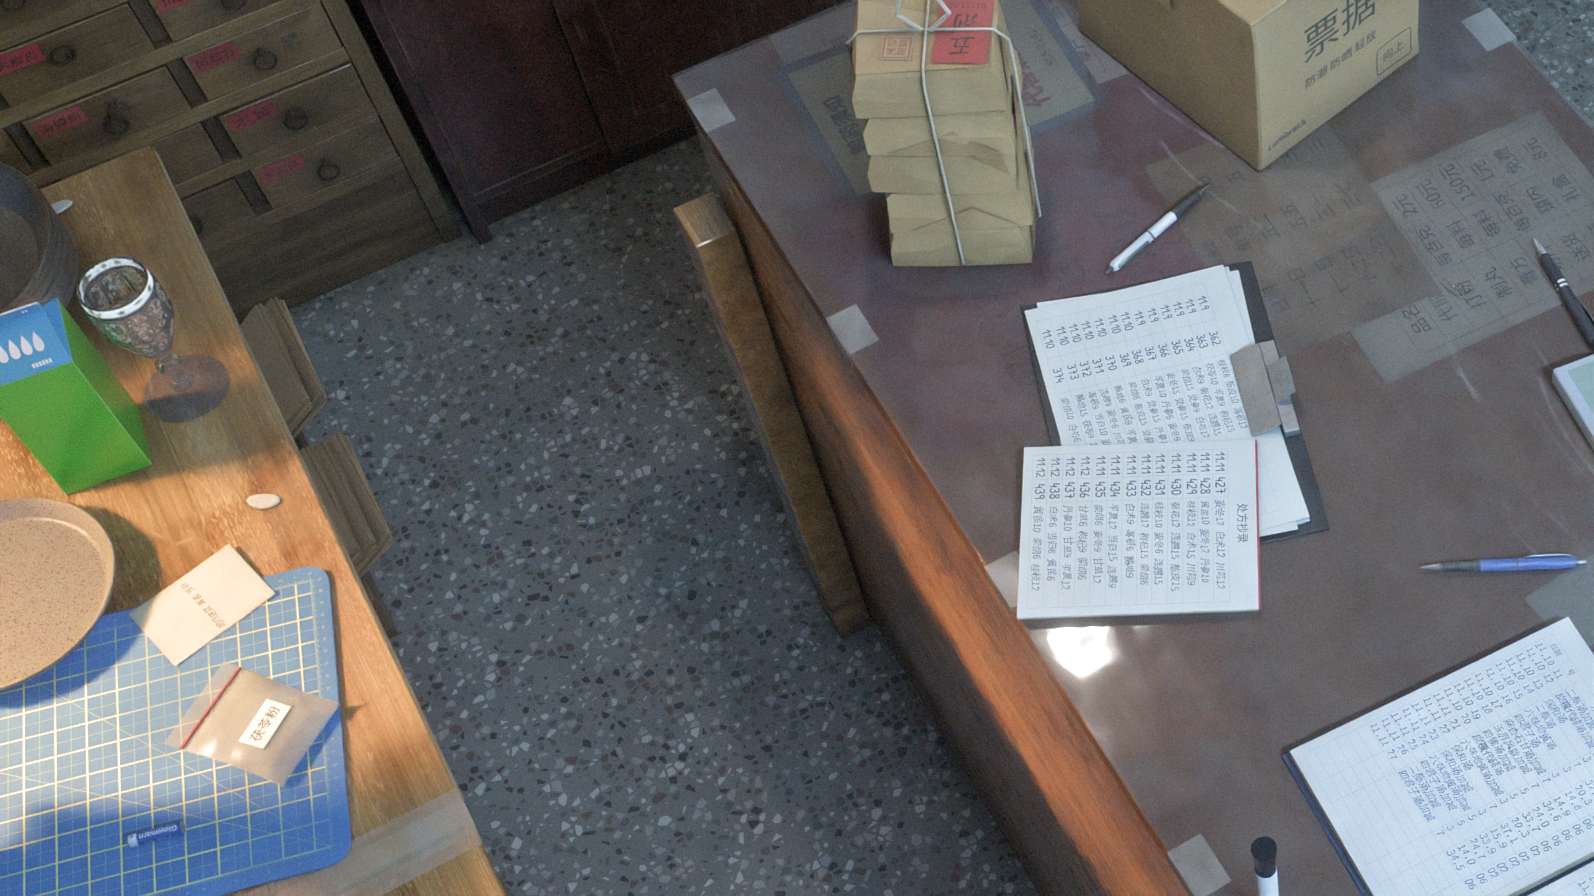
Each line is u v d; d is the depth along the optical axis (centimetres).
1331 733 192.3
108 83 293.7
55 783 200.8
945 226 214.3
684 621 309.8
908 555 246.1
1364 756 191.2
